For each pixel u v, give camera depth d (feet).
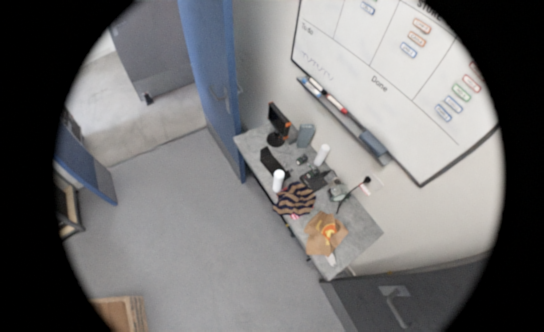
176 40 6.766
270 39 3.745
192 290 4.870
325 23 2.487
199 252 5.351
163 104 7.861
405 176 2.607
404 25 1.709
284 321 4.761
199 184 6.330
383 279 2.542
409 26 1.674
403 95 2.096
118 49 5.749
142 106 7.708
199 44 3.677
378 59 2.140
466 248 2.165
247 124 7.184
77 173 4.042
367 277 2.963
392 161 2.691
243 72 5.490
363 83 2.471
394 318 2.571
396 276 2.274
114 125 7.107
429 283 1.816
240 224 5.857
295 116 4.278
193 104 8.010
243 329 4.576
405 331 2.404
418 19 1.560
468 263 1.359
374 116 2.565
